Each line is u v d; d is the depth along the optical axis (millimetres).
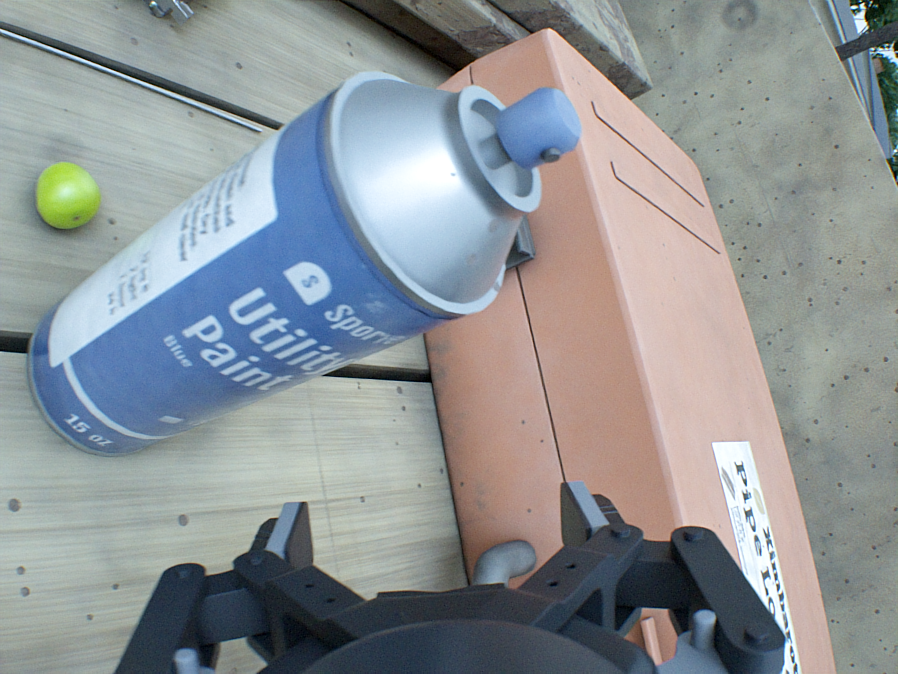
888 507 623
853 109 682
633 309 370
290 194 162
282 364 191
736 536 387
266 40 428
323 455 352
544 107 153
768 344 717
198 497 289
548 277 395
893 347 639
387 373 428
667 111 815
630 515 347
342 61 488
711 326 487
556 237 397
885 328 646
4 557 217
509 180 174
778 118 733
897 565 608
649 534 340
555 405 379
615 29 680
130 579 252
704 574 159
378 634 106
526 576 376
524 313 400
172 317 192
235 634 177
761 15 752
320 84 458
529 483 383
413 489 396
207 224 182
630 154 470
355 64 500
